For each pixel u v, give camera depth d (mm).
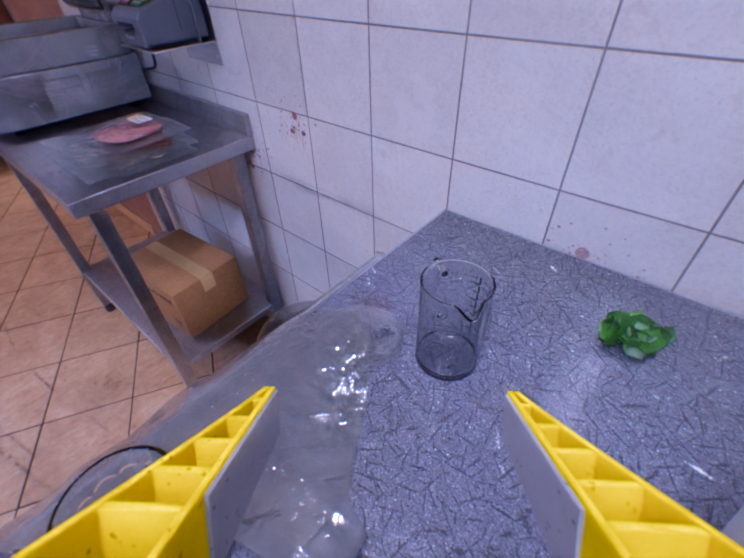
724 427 434
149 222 2340
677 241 569
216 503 94
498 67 606
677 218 555
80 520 82
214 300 1437
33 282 2095
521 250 683
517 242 701
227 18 954
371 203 957
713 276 563
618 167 569
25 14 1870
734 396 462
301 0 783
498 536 363
